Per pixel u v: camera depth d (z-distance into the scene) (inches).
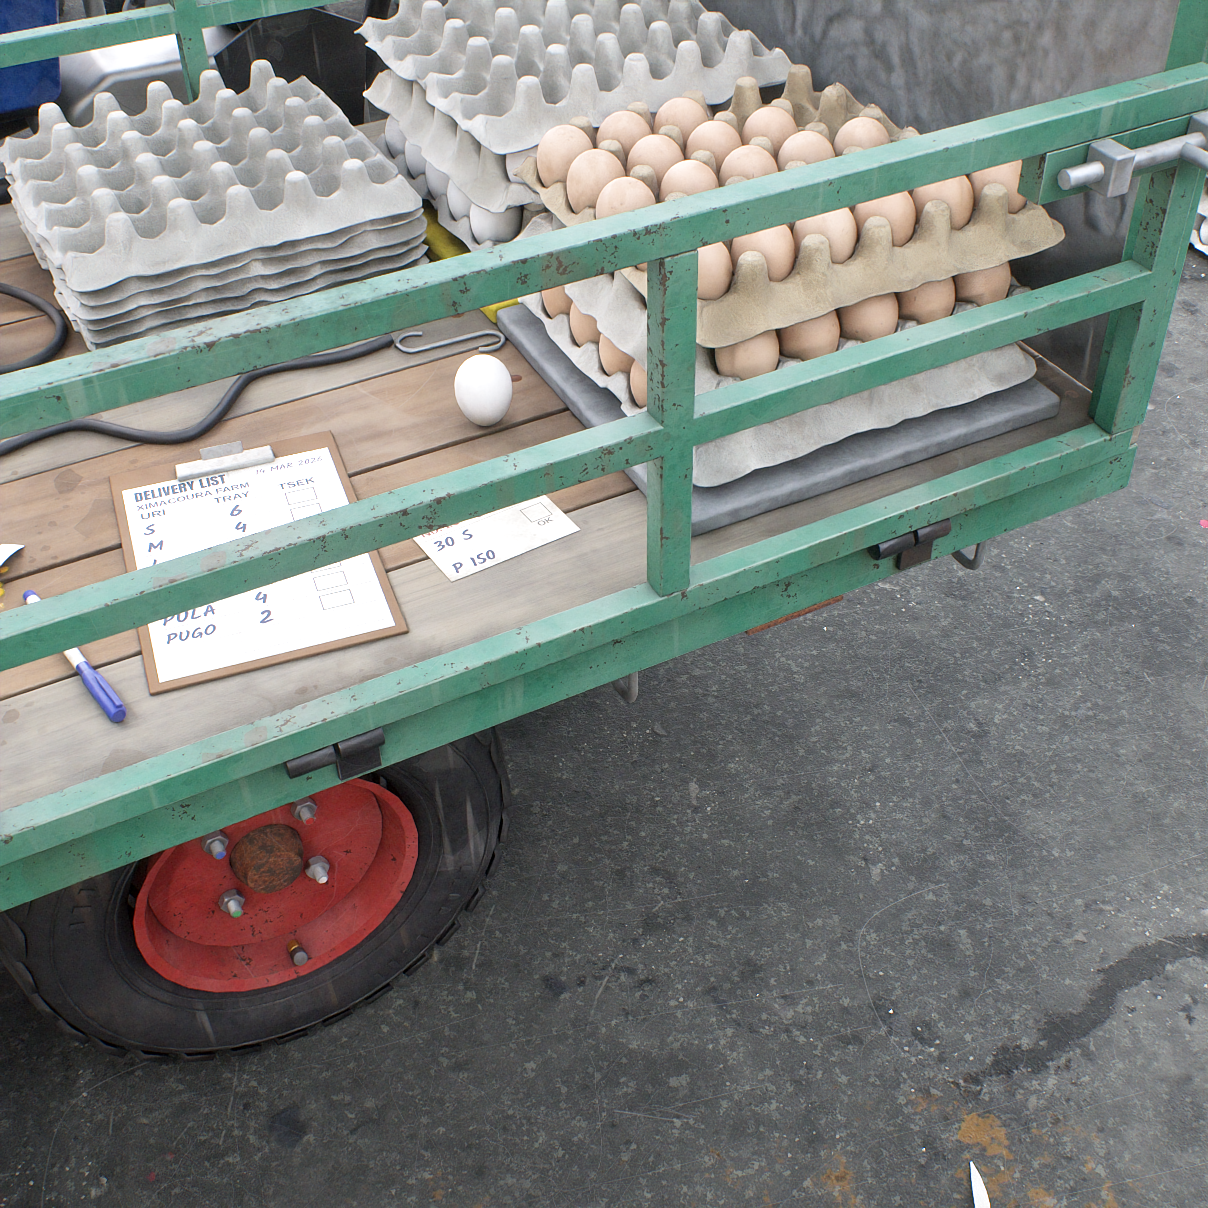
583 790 59.36
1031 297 38.25
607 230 30.67
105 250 46.35
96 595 30.22
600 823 58.07
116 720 35.85
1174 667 63.91
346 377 47.21
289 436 44.81
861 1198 46.54
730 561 38.69
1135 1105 48.71
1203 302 86.37
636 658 39.88
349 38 60.94
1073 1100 48.89
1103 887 55.30
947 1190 46.68
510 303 49.15
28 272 52.68
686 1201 46.58
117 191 49.42
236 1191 47.11
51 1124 48.97
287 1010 49.10
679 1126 48.48
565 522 41.41
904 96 49.09
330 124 53.39
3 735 35.74
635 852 56.97
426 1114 48.97
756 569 38.70
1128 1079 49.41
